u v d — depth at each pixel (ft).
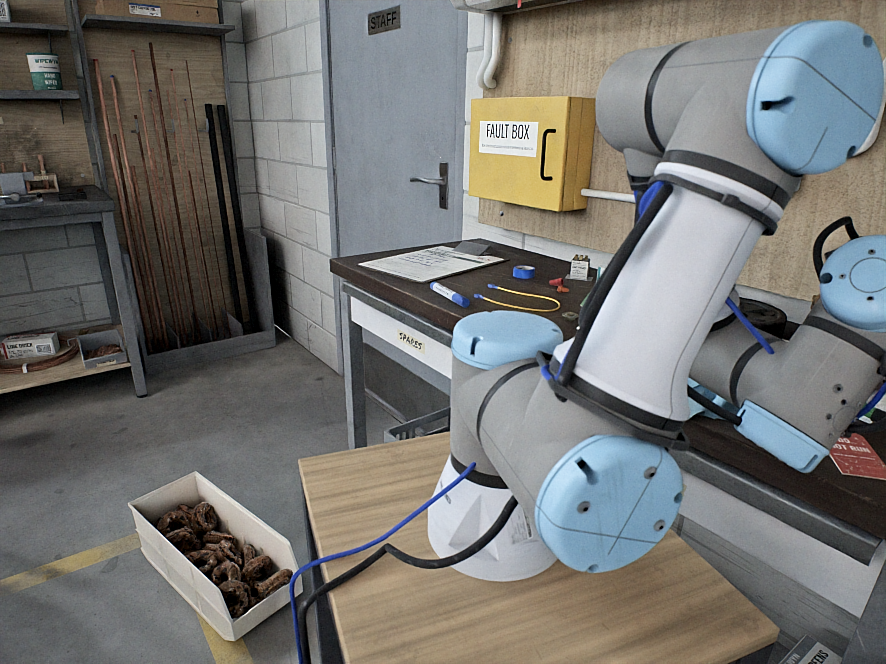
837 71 0.847
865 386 1.175
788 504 1.901
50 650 4.246
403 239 6.822
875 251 1.140
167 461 6.753
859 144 0.912
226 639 4.383
